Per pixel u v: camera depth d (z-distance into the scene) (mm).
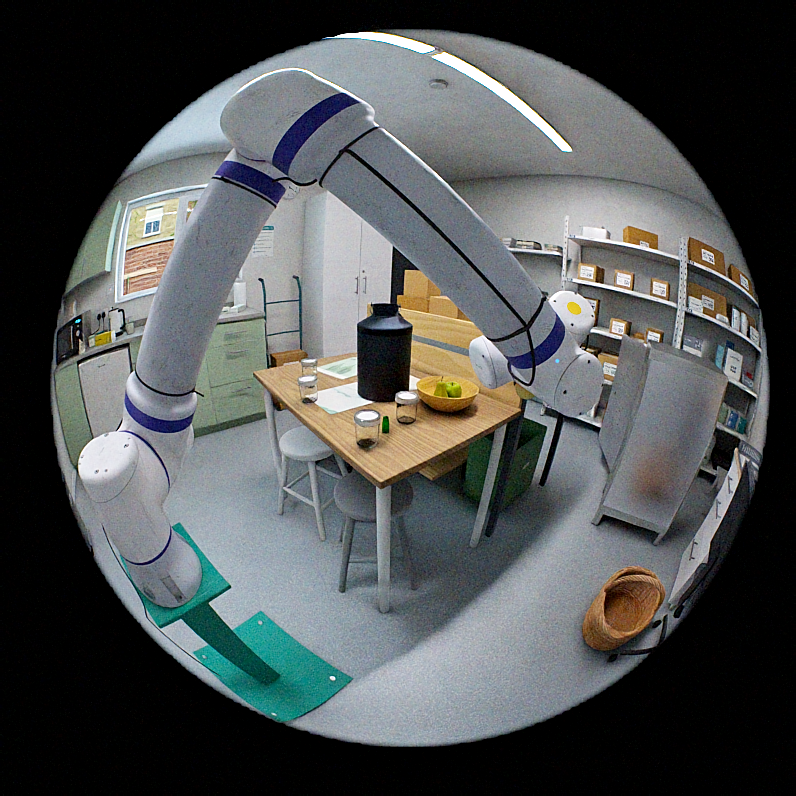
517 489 1703
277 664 695
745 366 1392
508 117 1479
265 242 2494
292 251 2713
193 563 405
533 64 646
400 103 1447
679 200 1532
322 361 1586
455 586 1174
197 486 1589
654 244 1785
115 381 1450
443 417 1059
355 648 853
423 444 891
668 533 1262
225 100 866
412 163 268
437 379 1215
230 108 176
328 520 1525
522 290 344
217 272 373
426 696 651
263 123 203
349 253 2664
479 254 316
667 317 2079
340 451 841
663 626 560
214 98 739
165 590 309
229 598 945
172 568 345
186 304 362
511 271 335
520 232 3010
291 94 185
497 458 1205
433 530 1510
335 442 873
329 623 951
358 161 252
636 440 1257
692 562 757
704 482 1628
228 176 309
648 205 1860
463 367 1333
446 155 2496
